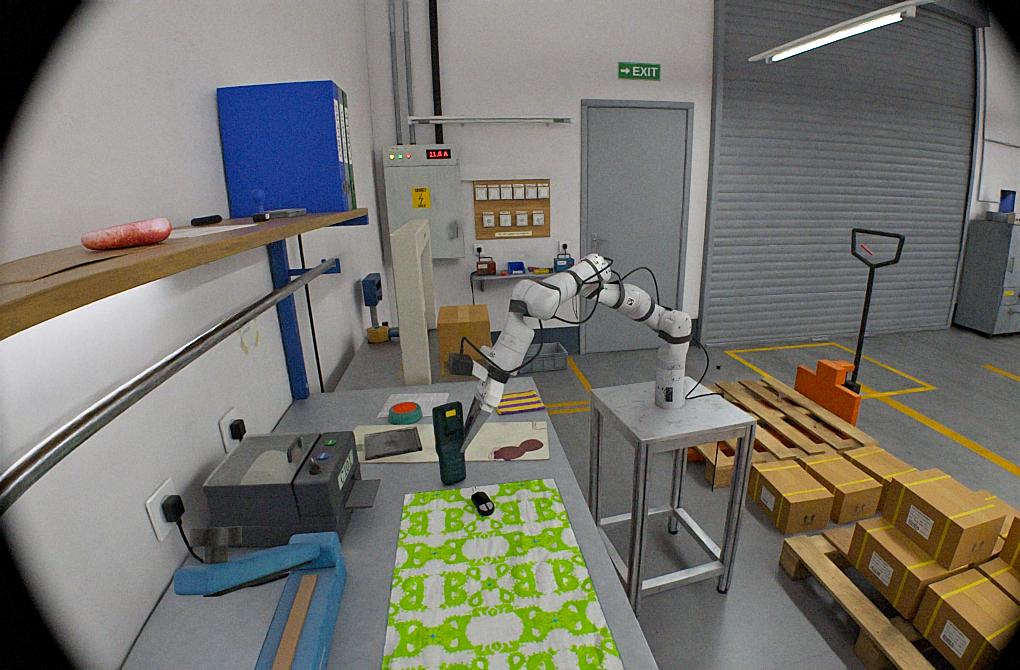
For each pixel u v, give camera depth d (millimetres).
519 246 4040
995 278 4420
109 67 694
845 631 1535
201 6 1004
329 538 779
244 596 778
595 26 3633
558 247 4094
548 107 3760
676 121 3944
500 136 3768
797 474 2195
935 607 1296
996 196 4664
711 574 1701
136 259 379
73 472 604
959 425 2874
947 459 2511
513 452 1232
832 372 2856
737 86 3892
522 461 1197
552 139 3835
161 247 476
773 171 4144
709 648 1528
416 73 3541
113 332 725
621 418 1578
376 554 891
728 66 3841
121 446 723
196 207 1017
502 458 1206
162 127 876
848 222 4393
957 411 3063
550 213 4002
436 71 3490
